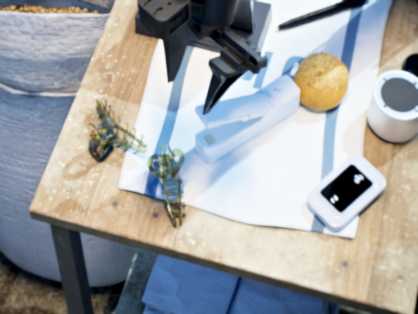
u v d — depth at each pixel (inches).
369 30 54.89
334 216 47.55
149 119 52.46
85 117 52.94
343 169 48.96
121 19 56.90
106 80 54.33
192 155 50.82
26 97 67.52
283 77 51.79
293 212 48.37
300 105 52.23
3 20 64.27
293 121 51.66
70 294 55.20
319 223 47.98
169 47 46.62
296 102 51.45
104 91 53.88
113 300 81.69
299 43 54.72
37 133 69.68
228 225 48.37
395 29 54.87
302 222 48.04
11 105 68.51
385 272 46.26
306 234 47.75
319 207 47.90
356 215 47.93
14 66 66.15
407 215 47.95
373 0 56.16
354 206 47.75
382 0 56.10
